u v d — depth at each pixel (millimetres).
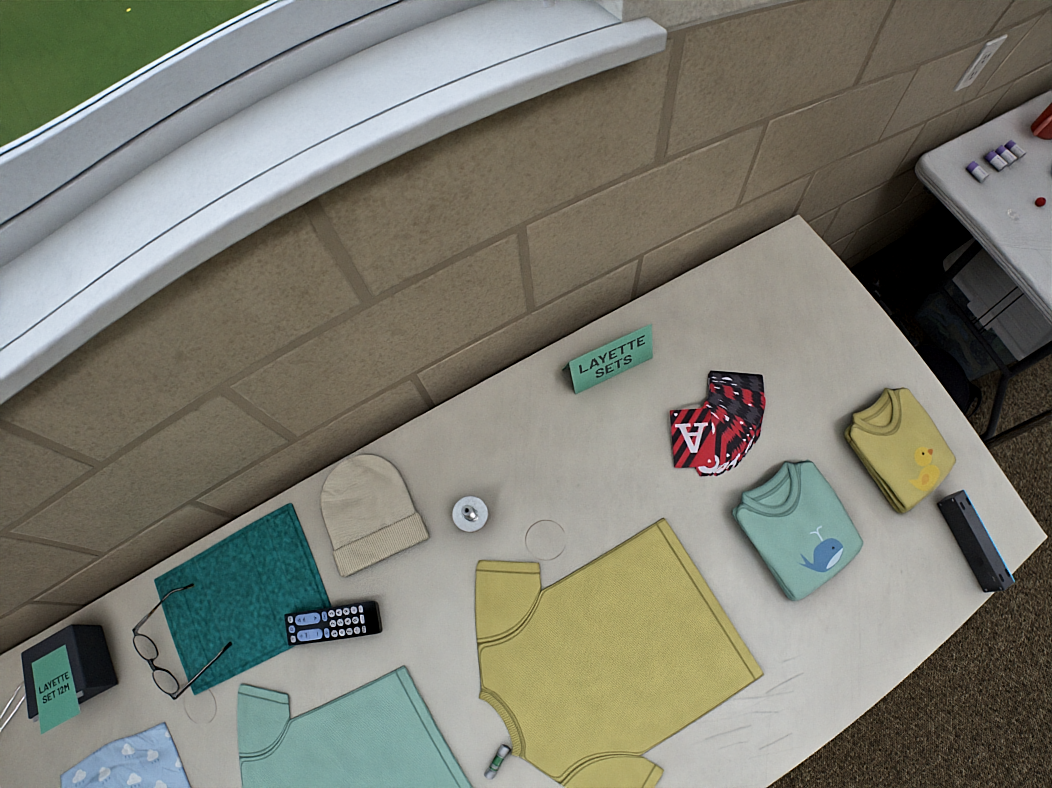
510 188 581
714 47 531
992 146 1039
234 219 385
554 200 637
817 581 698
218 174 405
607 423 843
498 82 418
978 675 1249
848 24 587
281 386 657
